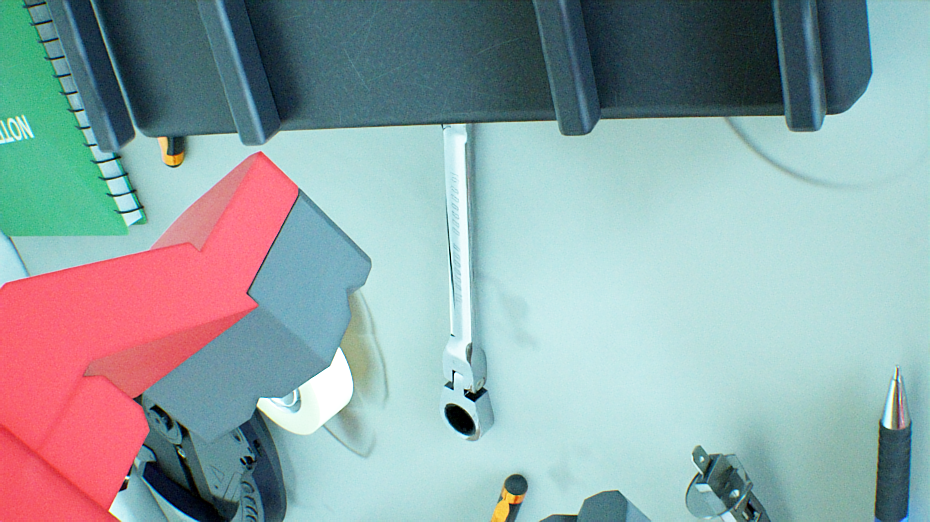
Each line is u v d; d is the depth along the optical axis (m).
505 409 0.413
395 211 0.394
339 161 0.400
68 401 0.072
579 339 0.368
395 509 0.504
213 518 0.583
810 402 0.319
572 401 0.387
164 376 0.100
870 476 0.318
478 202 0.365
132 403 0.076
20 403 0.069
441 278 0.397
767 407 0.331
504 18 0.264
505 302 0.382
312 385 0.451
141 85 0.317
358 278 0.104
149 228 0.516
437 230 0.385
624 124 0.311
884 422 0.294
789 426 0.329
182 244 0.089
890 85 0.254
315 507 0.555
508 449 0.425
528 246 0.361
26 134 0.525
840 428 0.317
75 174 0.511
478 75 0.274
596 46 0.259
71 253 0.589
